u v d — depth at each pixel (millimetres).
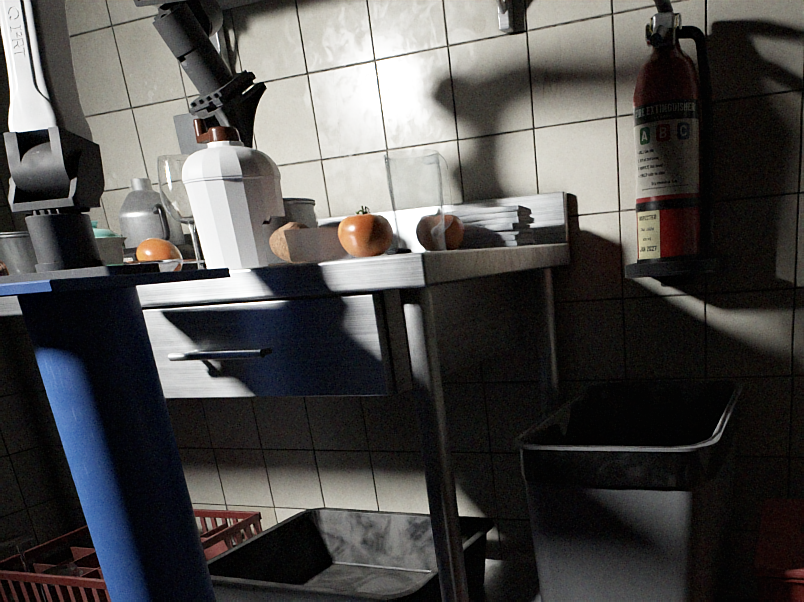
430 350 947
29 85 779
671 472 942
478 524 1516
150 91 1578
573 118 1314
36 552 1621
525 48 1301
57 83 792
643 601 1036
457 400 1586
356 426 1697
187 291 996
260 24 1446
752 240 1285
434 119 1396
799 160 1222
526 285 1447
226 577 1332
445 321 1094
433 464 995
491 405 1563
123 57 1571
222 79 1087
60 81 797
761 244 1282
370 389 961
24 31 770
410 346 946
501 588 1497
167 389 1078
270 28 1442
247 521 1695
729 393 1306
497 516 1657
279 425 1771
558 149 1340
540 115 1330
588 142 1319
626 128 1290
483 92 1350
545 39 1285
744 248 1293
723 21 1188
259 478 1850
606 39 1253
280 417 1762
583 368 1467
